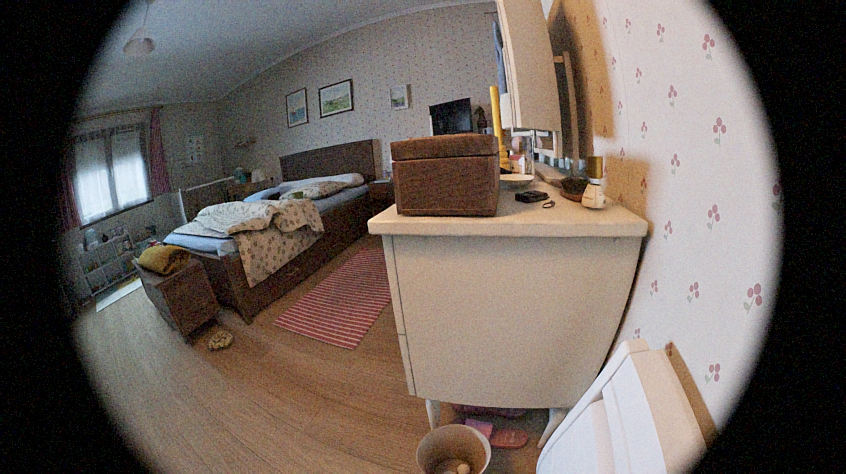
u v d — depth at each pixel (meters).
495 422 0.669
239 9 1.328
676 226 0.205
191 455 0.384
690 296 0.163
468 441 0.504
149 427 0.387
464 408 0.721
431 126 2.264
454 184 0.356
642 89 0.242
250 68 2.759
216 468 0.385
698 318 0.141
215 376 0.820
